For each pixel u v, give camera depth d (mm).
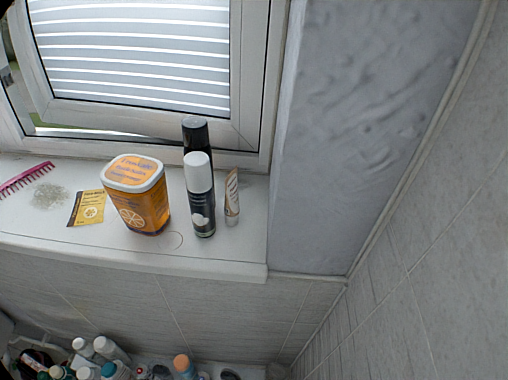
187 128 337
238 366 798
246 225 440
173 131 531
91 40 443
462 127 187
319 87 208
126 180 339
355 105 217
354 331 355
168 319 557
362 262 358
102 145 513
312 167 264
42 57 479
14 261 439
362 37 181
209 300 471
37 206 435
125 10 401
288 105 233
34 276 473
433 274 206
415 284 230
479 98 169
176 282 431
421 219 232
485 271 153
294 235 344
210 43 420
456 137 193
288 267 398
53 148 523
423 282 218
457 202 187
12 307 695
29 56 463
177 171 528
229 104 489
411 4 162
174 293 461
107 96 521
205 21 397
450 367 167
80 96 531
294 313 490
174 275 393
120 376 648
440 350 182
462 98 187
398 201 278
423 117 219
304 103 219
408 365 219
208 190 351
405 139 235
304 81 207
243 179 524
